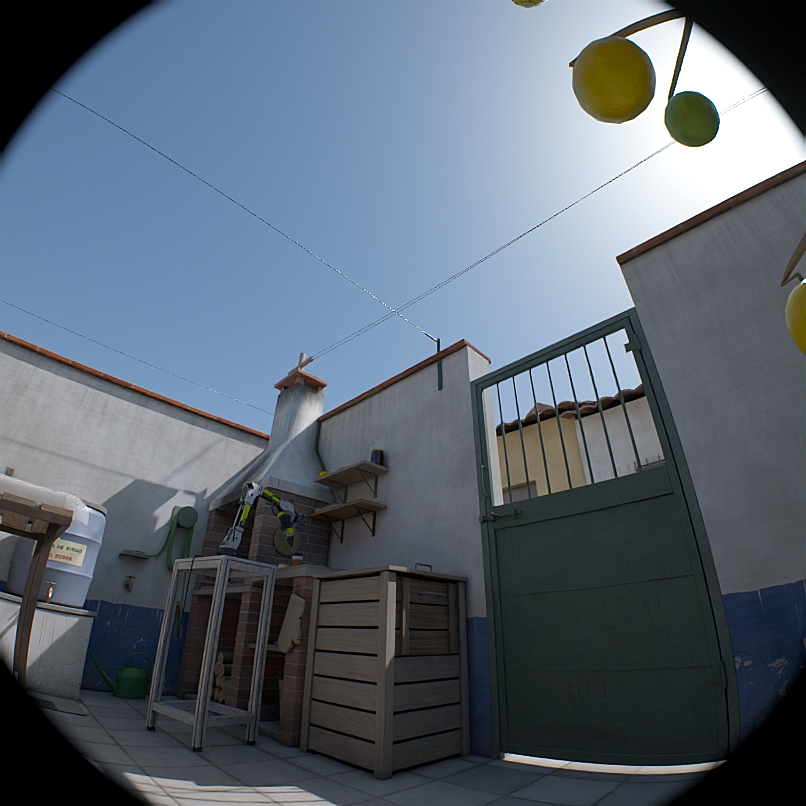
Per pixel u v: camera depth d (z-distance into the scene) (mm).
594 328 2113
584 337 2138
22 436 2612
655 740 1278
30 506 965
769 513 1308
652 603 1486
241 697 2189
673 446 1637
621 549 1646
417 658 1707
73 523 2292
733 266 1694
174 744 1559
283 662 2445
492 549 2061
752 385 1493
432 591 1912
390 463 2863
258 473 3139
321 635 1906
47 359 2888
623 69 231
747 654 1190
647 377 1822
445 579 2021
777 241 1576
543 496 1975
